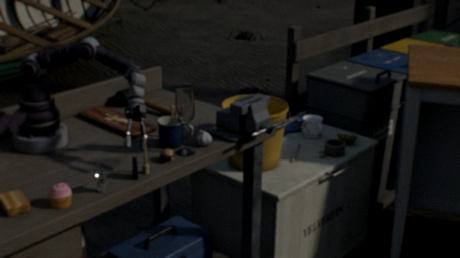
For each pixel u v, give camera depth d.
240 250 2.671
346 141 2.885
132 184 1.799
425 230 3.252
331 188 2.753
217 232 2.739
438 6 4.376
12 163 1.916
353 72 3.289
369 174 2.997
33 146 1.967
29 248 1.616
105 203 1.724
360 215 3.035
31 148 1.969
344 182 2.828
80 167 1.898
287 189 2.490
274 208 2.477
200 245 2.383
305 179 2.573
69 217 1.642
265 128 2.063
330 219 2.815
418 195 3.066
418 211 3.436
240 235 2.646
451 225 3.299
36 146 1.967
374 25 3.742
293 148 2.860
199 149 2.031
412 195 3.074
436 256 3.037
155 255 2.267
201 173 2.707
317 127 2.940
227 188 2.623
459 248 3.093
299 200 2.577
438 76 2.626
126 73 1.909
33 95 1.952
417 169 3.022
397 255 2.868
